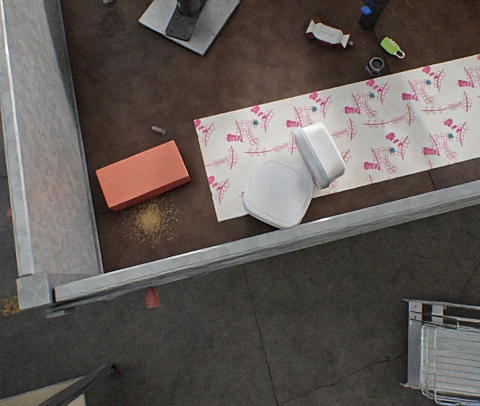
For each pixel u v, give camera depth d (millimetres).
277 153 956
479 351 1378
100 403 1420
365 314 1490
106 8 1062
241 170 946
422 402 1415
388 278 1523
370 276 1525
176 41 1020
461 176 940
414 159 950
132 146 963
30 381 1440
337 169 808
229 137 967
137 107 989
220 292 1513
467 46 1027
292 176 869
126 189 884
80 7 1063
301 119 978
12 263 1545
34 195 662
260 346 1465
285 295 1509
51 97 849
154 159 901
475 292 1508
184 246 902
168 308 1500
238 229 911
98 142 966
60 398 1021
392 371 1441
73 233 786
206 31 1024
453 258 1540
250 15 1054
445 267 1532
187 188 936
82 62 1022
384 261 1539
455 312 1490
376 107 985
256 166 948
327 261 1540
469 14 1051
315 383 1432
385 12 1054
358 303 1500
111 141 967
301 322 1485
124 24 1049
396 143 961
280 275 1528
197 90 1000
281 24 1047
